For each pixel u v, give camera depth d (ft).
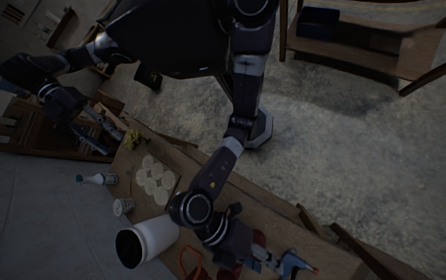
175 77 1.497
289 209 3.285
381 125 3.381
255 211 1.665
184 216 0.646
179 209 0.658
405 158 2.922
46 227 1.429
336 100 4.059
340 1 4.695
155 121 6.930
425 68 2.633
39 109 2.152
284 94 4.766
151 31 0.861
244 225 0.821
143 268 1.758
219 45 0.941
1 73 0.679
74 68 1.390
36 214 1.484
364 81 3.817
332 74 4.274
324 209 3.513
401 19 3.624
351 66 4.072
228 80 2.405
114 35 0.906
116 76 10.170
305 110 4.371
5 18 5.717
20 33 6.154
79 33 8.386
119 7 0.874
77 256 1.367
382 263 1.484
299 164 4.070
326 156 3.831
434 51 2.631
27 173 1.911
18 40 6.184
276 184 4.182
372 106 3.587
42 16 6.508
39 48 6.919
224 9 0.718
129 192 2.554
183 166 2.226
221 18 0.778
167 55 1.099
